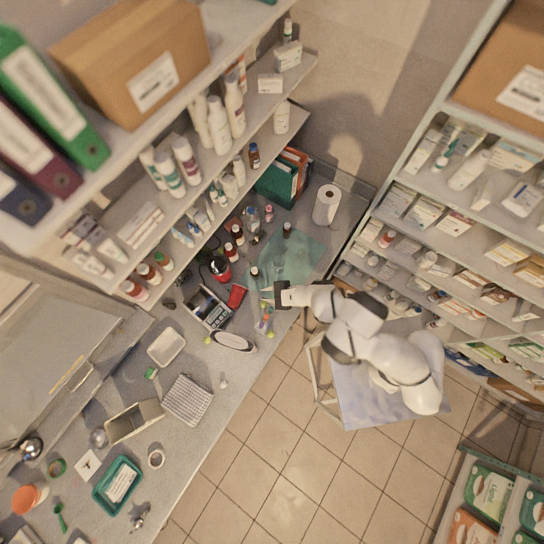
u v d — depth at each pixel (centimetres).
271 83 94.2
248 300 134.0
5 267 63.9
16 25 47.0
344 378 119.6
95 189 53.8
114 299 109.2
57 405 110.9
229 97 78.1
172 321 131.3
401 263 131.5
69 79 53.9
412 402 83.3
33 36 49.5
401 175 91.5
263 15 69.7
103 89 47.9
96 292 96.9
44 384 99.2
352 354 72.9
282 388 202.5
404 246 128.3
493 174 90.8
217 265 120.9
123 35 50.9
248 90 98.3
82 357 109.7
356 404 116.0
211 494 181.5
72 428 116.7
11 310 72.6
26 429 103.3
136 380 122.7
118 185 82.6
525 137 62.0
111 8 54.0
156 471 110.7
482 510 151.0
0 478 106.6
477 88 61.3
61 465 110.5
